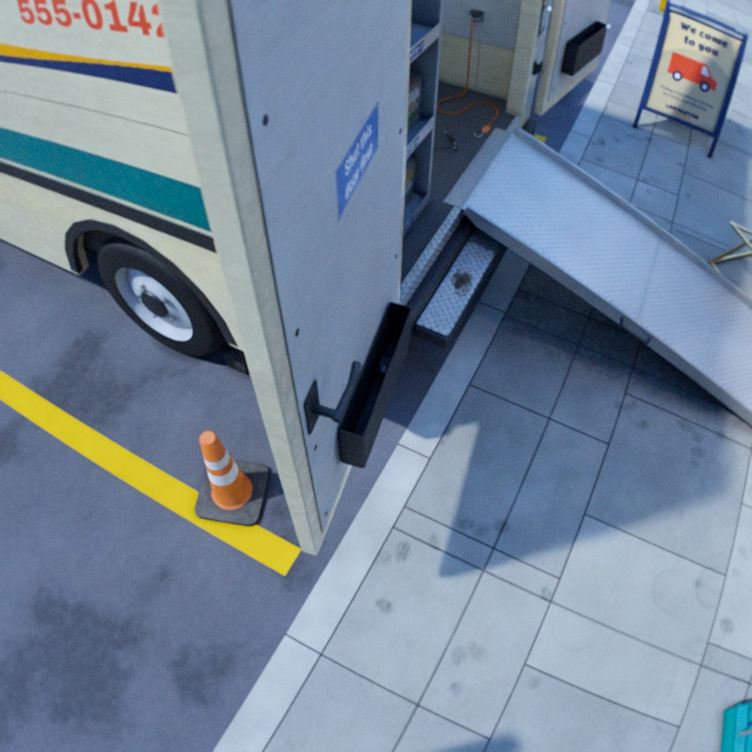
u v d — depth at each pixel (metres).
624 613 2.144
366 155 1.142
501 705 1.979
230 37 0.570
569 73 2.852
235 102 0.622
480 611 2.181
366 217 1.267
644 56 4.693
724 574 2.199
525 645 2.100
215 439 2.100
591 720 1.923
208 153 0.649
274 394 1.034
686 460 2.505
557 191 2.803
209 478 2.321
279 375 1.004
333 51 0.834
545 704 1.971
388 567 2.289
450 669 2.062
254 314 0.867
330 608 2.202
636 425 2.615
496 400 2.707
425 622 2.165
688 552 2.266
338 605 2.208
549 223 2.686
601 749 1.857
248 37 0.596
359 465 1.633
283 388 1.042
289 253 0.892
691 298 2.762
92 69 1.577
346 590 2.240
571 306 3.016
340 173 1.020
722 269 3.174
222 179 0.675
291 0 0.660
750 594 2.137
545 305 3.021
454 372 2.797
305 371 1.128
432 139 2.322
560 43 2.690
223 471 2.222
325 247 1.051
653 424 2.615
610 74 4.443
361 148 1.099
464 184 2.664
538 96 2.917
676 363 2.558
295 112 0.771
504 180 2.728
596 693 1.978
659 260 2.809
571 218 2.746
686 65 3.534
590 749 1.861
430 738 1.924
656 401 2.684
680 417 2.636
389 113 1.225
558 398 2.706
